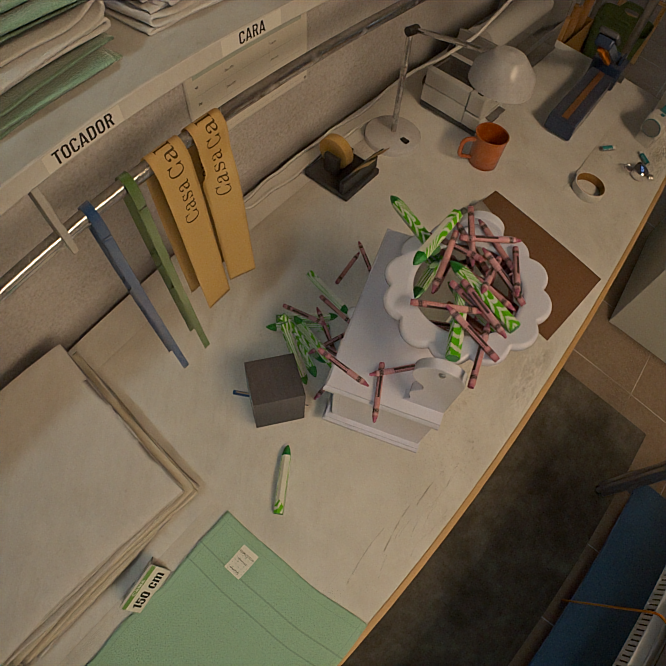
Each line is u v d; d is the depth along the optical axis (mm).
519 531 1626
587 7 1940
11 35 277
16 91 319
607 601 1319
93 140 345
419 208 1063
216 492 796
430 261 639
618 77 1252
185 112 779
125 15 383
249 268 759
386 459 833
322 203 1057
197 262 631
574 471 1722
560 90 1291
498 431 861
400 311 603
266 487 804
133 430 745
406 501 804
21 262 415
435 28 1248
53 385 718
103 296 912
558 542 1611
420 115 1197
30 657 612
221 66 765
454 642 1463
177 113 766
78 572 613
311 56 555
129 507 659
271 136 1023
